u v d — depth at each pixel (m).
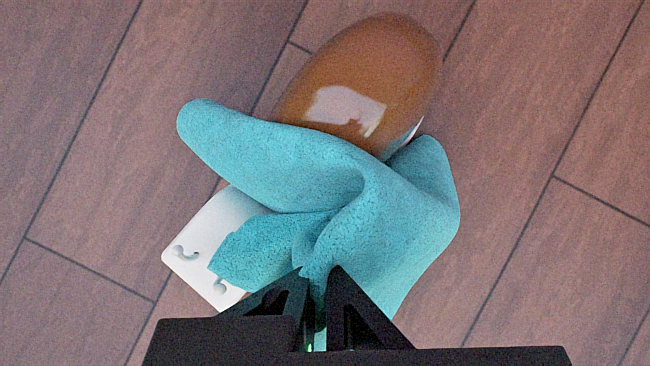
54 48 0.265
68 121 0.265
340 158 0.137
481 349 0.086
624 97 0.261
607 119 0.261
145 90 0.265
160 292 0.266
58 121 0.266
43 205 0.266
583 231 0.262
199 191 0.265
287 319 0.094
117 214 0.266
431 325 0.264
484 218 0.263
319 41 0.263
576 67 0.261
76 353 0.268
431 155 0.234
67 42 0.265
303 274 0.132
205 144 0.188
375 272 0.158
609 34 0.260
